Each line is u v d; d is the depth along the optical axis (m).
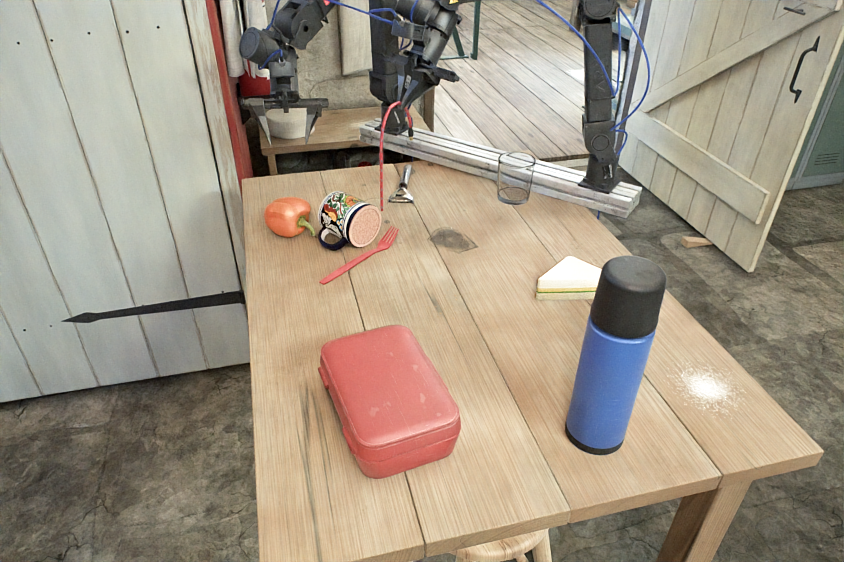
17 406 1.871
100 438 1.771
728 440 0.821
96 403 1.882
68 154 1.502
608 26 1.130
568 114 3.908
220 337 1.923
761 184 2.323
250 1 1.434
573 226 1.274
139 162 1.555
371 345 0.856
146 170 1.571
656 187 2.967
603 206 1.315
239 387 1.943
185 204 1.648
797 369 2.031
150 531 1.540
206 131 1.553
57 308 1.728
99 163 1.532
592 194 1.316
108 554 1.489
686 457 0.798
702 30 2.513
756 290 2.390
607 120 1.248
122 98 1.460
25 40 1.345
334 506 0.735
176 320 1.848
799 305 2.315
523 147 3.478
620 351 0.692
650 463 0.790
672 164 2.824
